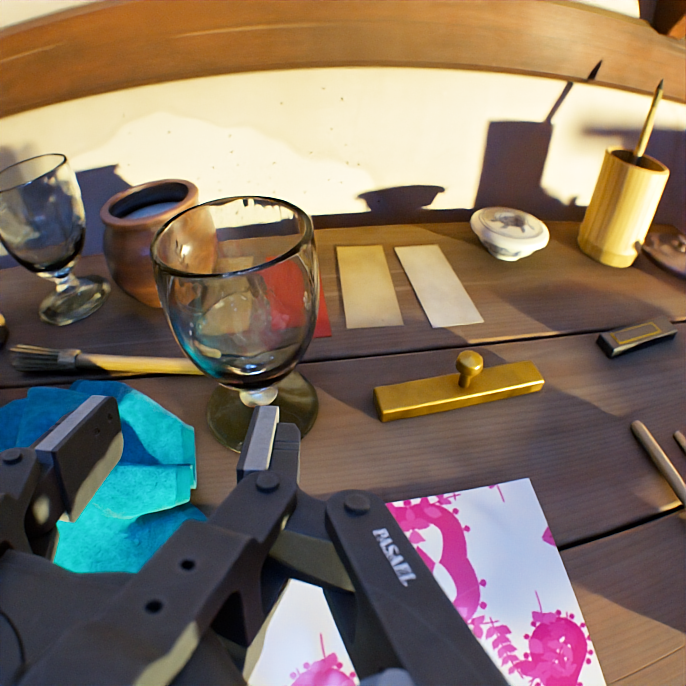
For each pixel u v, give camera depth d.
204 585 0.054
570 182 0.506
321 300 0.369
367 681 0.053
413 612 0.058
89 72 0.333
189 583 0.054
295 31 0.346
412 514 0.230
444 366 0.315
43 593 0.053
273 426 0.115
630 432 0.268
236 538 0.065
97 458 0.113
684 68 0.387
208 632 0.055
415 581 0.064
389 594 0.061
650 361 0.317
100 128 0.386
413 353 0.325
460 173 0.484
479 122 0.443
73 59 0.321
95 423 0.112
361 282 0.387
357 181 0.476
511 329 0.345
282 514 0.080
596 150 0.477
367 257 0.417
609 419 0.277
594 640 0.173
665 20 0.341
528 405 0.288
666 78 0.397
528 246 0.384
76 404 0.254
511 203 0.519
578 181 0.506
